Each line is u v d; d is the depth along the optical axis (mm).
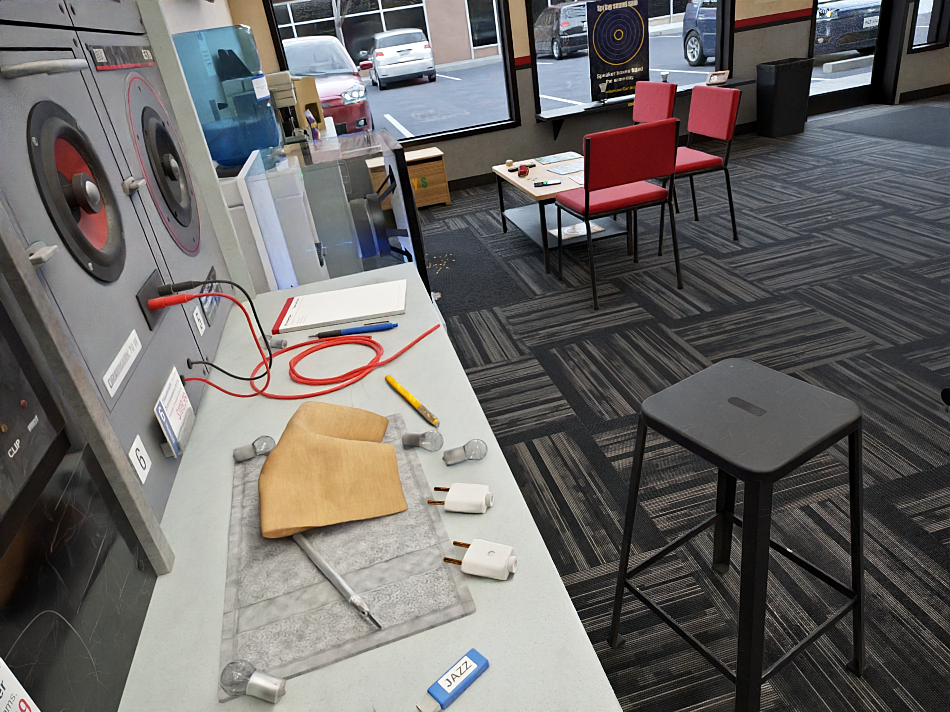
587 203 2885
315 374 877
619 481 1947
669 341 2685
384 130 1685
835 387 2222
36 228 498
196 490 675
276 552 567
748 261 3330
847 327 2578
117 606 484
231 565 561
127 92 802
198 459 728
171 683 466
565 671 430
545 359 2700
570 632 456
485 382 2599
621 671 1394
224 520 624
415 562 533
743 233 3711
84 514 468
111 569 488
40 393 348
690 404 1122
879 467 1841
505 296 3364
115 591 486
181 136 1036
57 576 417
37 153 521
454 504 579
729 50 5739
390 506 590
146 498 552
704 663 1383
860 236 3416
